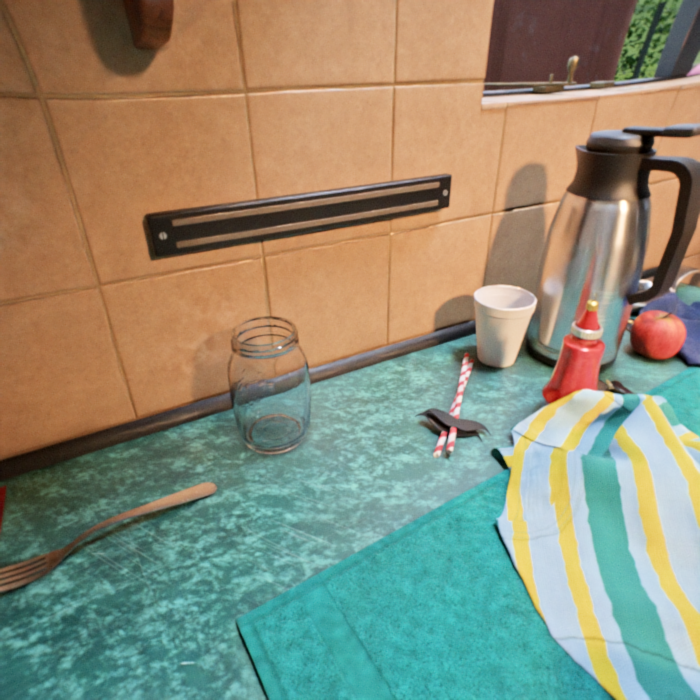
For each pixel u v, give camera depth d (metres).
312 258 0.598
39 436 0.533
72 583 0.413
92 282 0.492
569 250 0.613
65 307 0.490
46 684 0.352
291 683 0.339
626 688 0.335
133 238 0.493
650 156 0.562
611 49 3.027
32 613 0.393
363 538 0.445
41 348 0.496
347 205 0.573
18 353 0.488
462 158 0.642
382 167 0.592
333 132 0.545
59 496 0.496
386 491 0.493
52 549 0.442
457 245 0.701
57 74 0.414
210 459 0.538
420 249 0.672
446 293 0.731
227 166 0.506
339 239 0.605
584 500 0.445
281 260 0.580
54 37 0.405
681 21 0.885
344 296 0.645
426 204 0.625
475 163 0.655
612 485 0.438
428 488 0.496
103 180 0.459
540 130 0.684
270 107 0.502
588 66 2.960
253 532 0.453
